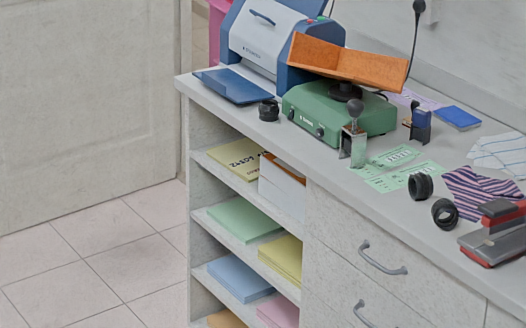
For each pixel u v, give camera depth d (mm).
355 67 2580
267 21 2676
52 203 3865
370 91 2711
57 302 3419
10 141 3652
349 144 2332
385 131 2475
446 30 2691
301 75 2614
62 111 3746
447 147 2446
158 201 4052
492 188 2257
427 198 2217
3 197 3714
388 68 2488
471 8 2596
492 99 2590
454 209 2079
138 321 3336
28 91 3623
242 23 2743
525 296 1890
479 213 2159
